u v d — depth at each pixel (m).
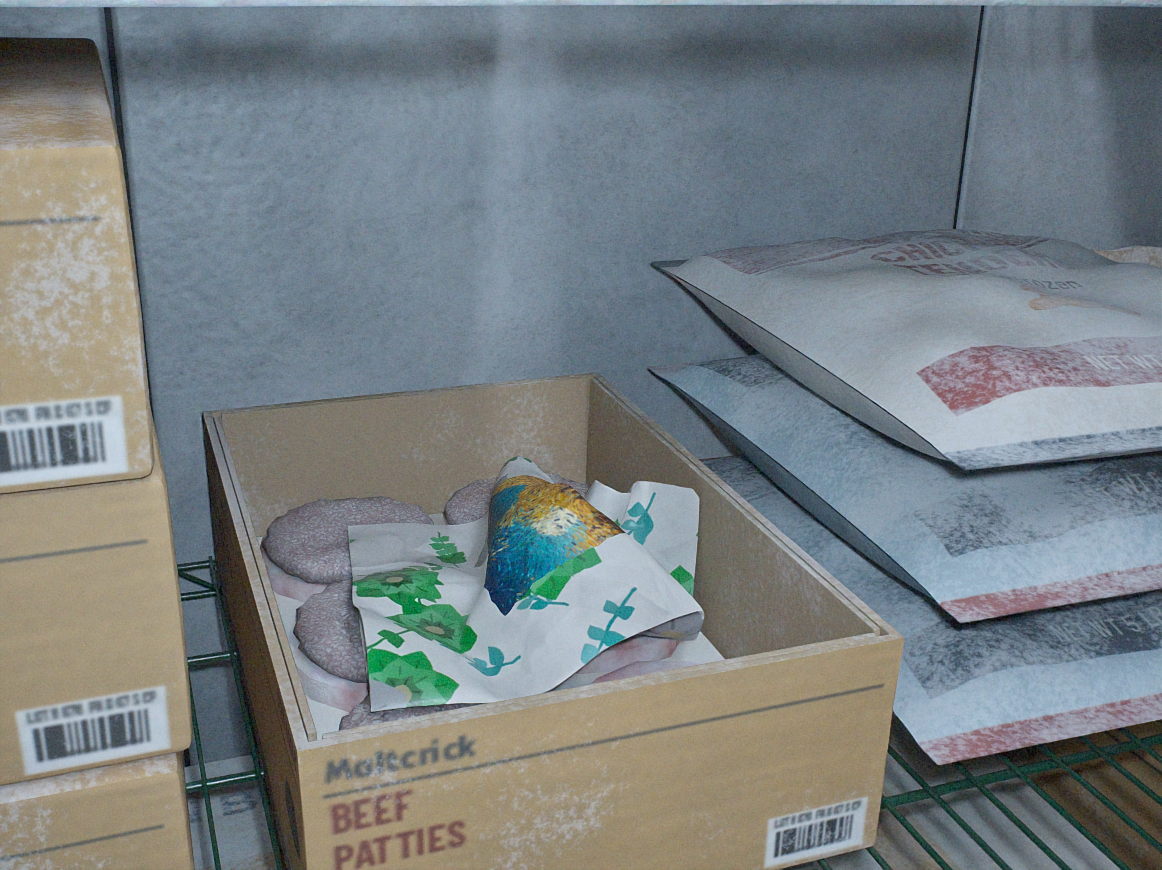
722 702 0.581
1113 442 0.631
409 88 0.886
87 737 0.491
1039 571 0.666
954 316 0.715
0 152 0.406
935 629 0.727
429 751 0.535
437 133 0.904
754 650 0.731
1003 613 0.635
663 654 0.748
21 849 0.491
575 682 0.726
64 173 0.413
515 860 0.571
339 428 0.889
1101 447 0.625
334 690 0.693
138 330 0.440
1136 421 0.648
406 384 0.962
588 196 0.959
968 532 0.678
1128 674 0.717
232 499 0.733
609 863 0.591
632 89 0.942
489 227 0.941
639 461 0.867
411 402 0.901
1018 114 1.064
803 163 1.011
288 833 0.592
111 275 0.429
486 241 0.944
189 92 0.839
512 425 0.933
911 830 0.663
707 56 0.953
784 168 1.007
